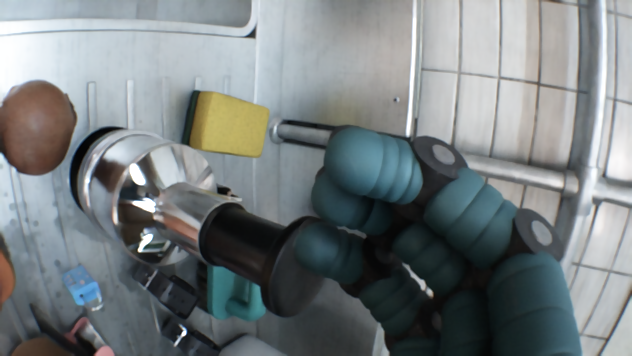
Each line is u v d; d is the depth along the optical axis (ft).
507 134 1.152
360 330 1.631
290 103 1.637
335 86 1.478
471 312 0.181
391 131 1.365
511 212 0.167
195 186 0.725
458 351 0.166
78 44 0.842
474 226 0.169
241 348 1.603
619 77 0.827
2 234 0.708
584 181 0.881
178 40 1.151
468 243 0.174
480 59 1.160
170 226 0.651
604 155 0.917
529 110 1.083
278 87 1.636
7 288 0.621
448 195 0.178
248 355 1.557
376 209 0.225
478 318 0.175
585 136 0.879
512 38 1.065
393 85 1.322
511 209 0.169
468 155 1.174
